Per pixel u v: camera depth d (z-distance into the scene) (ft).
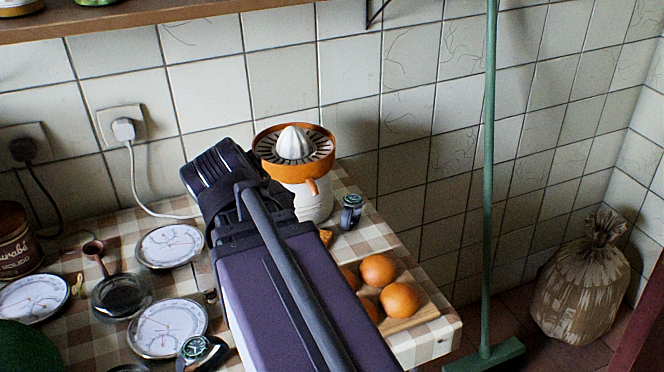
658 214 5.832
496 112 4.901
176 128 3.695
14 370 2.536
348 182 4.138
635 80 5.482
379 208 4.958
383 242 3.625
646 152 5.761
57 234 3.583
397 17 3.935
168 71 3.458
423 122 4.601
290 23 3.619
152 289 3.273
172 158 3.808
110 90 3.372
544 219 6.185
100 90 3.347
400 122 4.496
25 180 3.460
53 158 3.456
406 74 4.247
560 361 5.926
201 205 1.909
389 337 3.026
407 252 3.557
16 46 3.024
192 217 3.782
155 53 3.359
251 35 3.552
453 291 6.238
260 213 1.558
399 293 3.069
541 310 5.993
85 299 3.205
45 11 2.569
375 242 3.624
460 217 5.528
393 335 3.037
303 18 3.637
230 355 2.919
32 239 3.284
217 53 3.524
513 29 4.446
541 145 5.429
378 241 3.632
